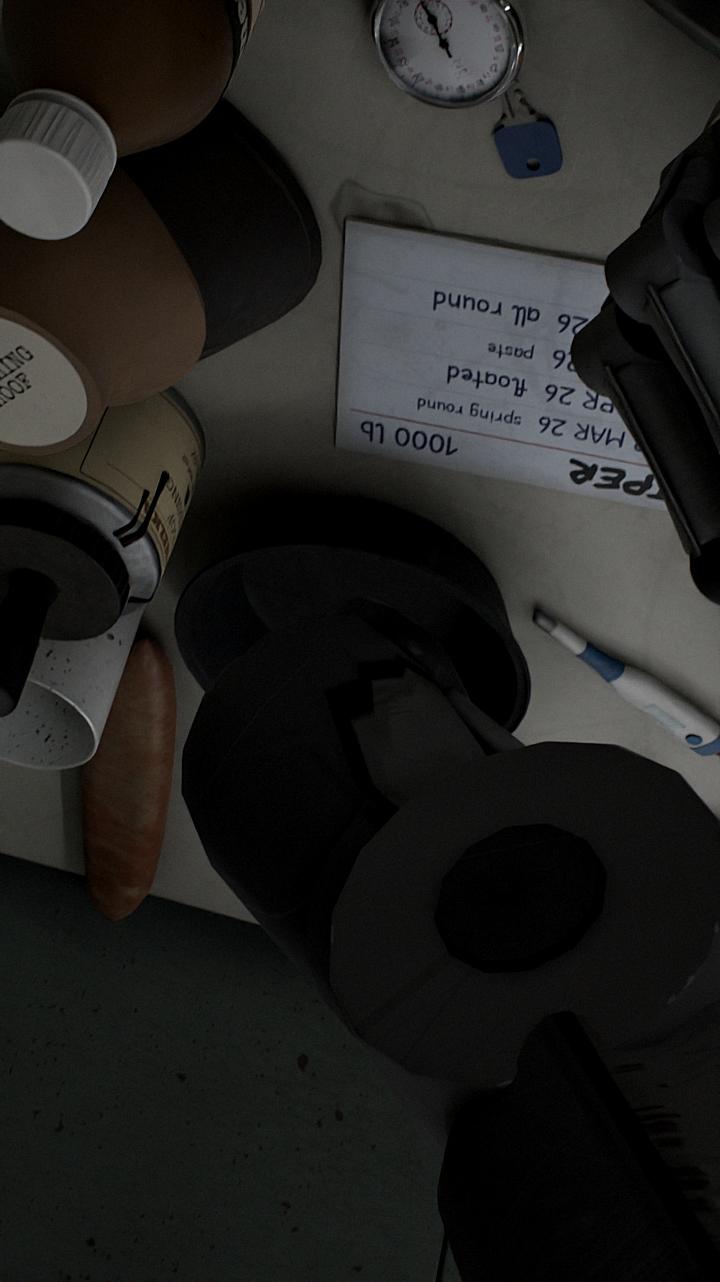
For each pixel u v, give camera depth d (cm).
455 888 7.1
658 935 6.6
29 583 68.9
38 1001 110.9
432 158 60.8
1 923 113.7
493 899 7.0
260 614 83.9
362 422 72.0
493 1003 6.6
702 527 31.7
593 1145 6.0
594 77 56.7
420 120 59.6
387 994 6.9
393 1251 105.4
